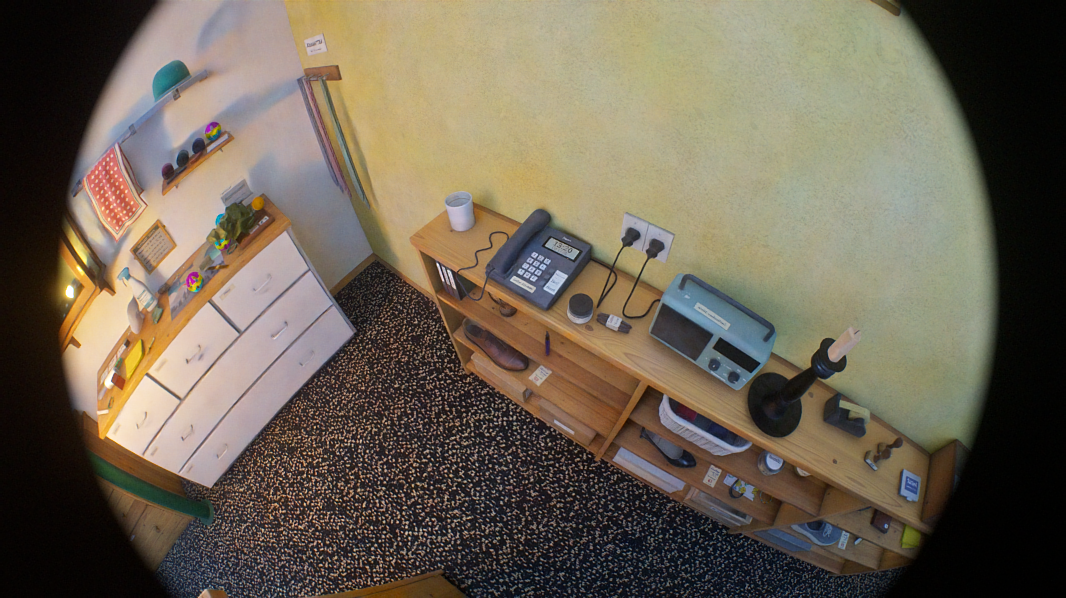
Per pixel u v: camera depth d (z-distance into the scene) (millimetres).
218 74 873
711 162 554
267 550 1061
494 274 876
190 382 977
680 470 1035
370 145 1300
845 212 415
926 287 335
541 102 699
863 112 294
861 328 498
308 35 1003
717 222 628
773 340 575
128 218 675
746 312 573
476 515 1292
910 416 459
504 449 1488
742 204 564
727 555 1055
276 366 1407
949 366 327
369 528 1225
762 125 440
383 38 811
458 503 1327
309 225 1733
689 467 1029
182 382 937
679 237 718
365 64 945
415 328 1924
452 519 1278
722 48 395
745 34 353
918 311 368
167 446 879
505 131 825
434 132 995
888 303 422
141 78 535
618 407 942
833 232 454
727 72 419
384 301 2056
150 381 781
